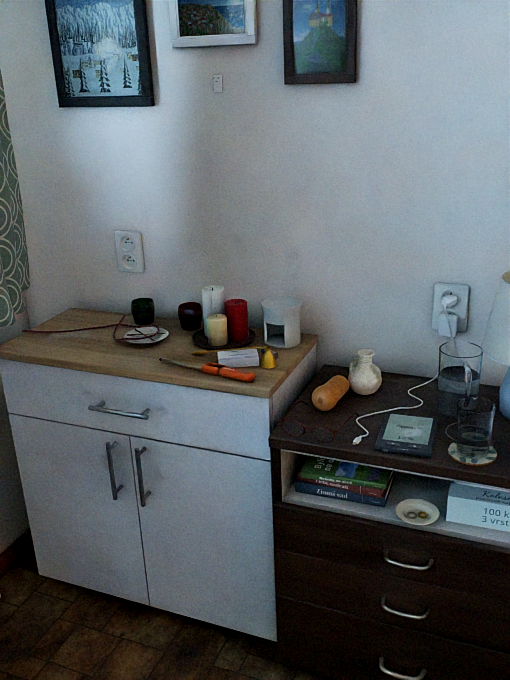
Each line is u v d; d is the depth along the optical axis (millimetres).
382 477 1559
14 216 1657
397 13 1519
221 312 1820
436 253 1672
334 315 1831
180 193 1874
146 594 1965
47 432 1883
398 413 1601
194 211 1878
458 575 1475
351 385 1688
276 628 1822
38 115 1955
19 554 2302
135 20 1728
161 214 1919
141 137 1859
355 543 1547
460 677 1569
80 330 1939
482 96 1514
